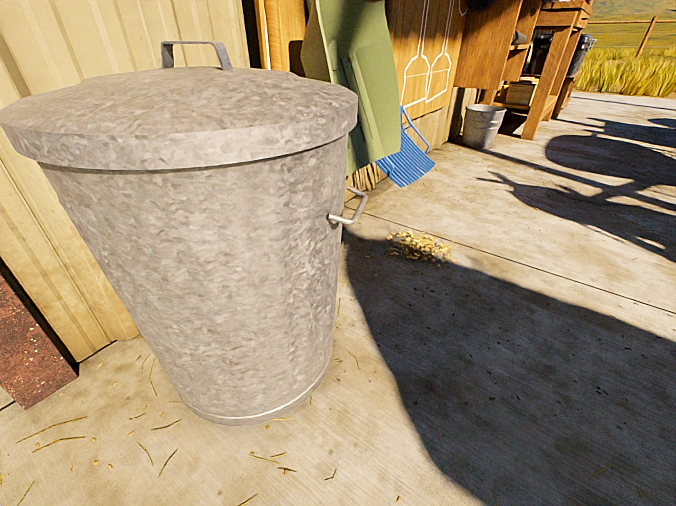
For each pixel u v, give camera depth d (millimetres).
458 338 835
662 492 554
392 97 1021
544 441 623
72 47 567
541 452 606
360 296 969
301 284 491
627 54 12521
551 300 958
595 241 1238
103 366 760
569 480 568
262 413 634
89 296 729
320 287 543
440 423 651
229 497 545
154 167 301
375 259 1131
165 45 444
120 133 284
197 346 485
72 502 538
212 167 325
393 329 860
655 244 1222
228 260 398
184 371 542
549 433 635
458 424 650
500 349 807
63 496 545
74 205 367
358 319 890
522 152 2199
